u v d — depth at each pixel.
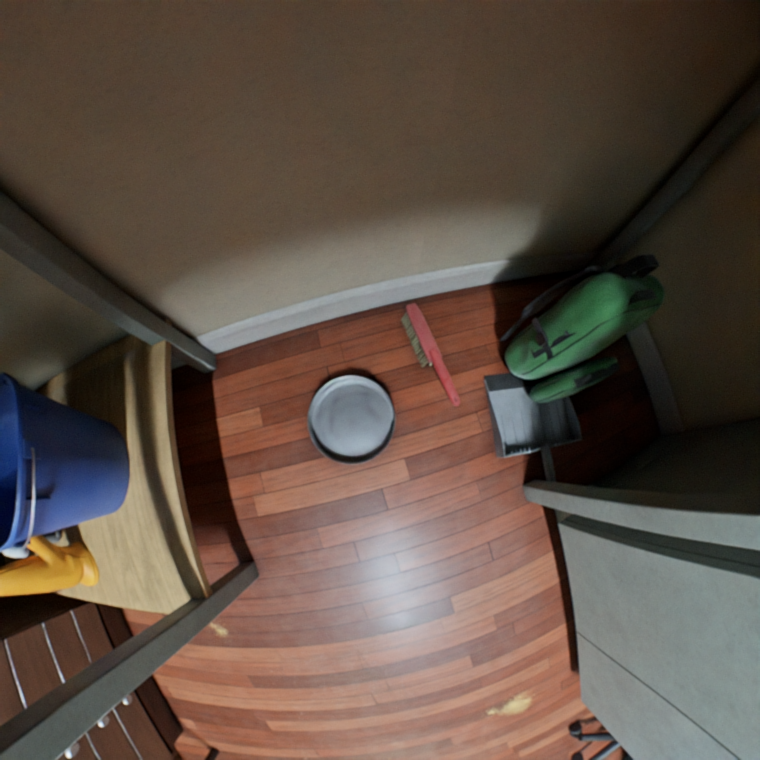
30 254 0.145
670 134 0.256
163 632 0.207
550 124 0.292
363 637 0.509
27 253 0.140
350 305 0.697
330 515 0.598
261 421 0.651
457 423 0.667
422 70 0.206
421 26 0.148
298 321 0.691
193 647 0.448
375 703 0.437
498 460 0.644
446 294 0.765
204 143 0.218
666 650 0.163
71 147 0.114
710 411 0.472
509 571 0.565
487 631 0.515
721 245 0.332
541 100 0.249
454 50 0.180
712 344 0.441
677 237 0.460
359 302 0.696
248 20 0.103
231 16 0.093
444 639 0.510
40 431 0.194
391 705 0.436
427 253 0.593
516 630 0.513
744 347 0.337
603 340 0.438
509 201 0.472
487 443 0.655
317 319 0.713
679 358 0.570
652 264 0.305
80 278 0.239
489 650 0.496
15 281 0.179
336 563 0.565
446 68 0.205
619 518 0.305
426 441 0.653
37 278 0.211
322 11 0.116
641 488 0.442
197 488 0.594
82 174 0.151
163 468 0.401
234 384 0.674
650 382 0.695
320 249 0.487
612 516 0.321
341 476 0.624
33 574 0.165
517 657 0.484
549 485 0.537
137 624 0.438
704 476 0.308
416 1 0.118
